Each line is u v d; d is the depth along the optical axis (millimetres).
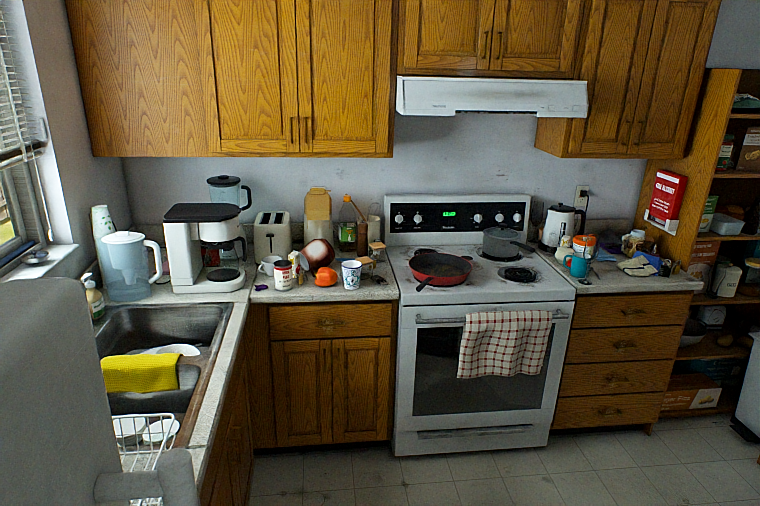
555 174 2625
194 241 2011
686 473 2381
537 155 2576
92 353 326
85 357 317
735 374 2925
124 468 1154
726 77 2126
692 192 2332
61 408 286
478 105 1968
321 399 2239
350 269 2019
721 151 2261
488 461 2419
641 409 2489
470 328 2042
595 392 2414
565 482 2311
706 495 2262
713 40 2467
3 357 239
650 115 2232
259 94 2005
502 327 2056
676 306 2285
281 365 2151
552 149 2352
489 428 2350
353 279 2043
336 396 2243
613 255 2513
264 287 2041
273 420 2275
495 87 1982
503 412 2333
